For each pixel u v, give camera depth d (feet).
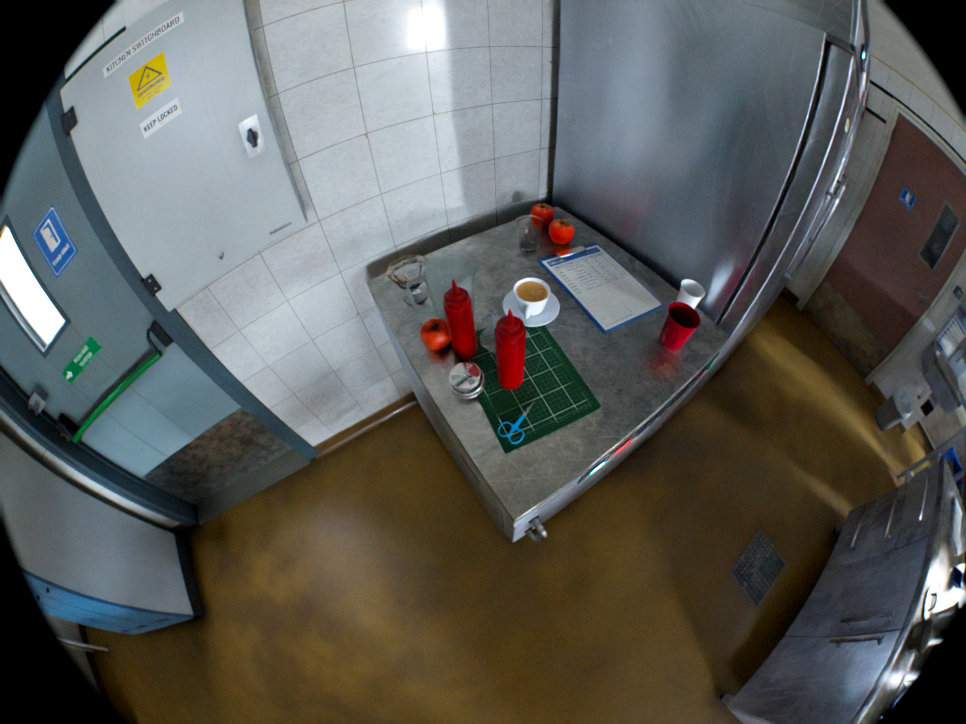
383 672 2.897
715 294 2.531
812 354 5.828
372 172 2.581
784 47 0.773
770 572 3.504
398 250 3.388
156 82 0.604
